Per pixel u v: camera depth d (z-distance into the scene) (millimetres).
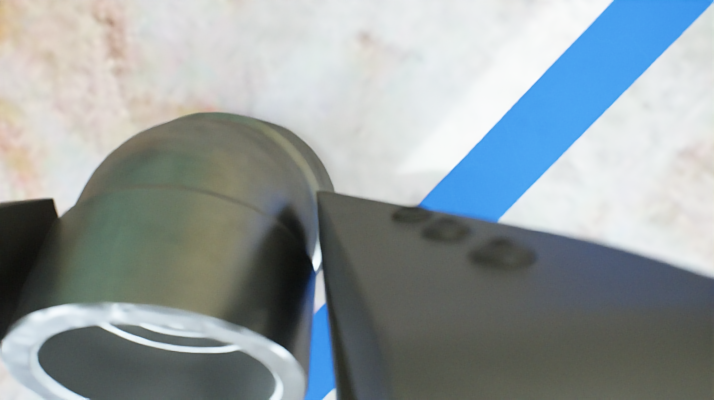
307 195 104
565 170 123
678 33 118
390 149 127
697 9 118
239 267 77
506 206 125
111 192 82
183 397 101
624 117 121
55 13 132
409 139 126
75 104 134
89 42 132
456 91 124
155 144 90
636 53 119
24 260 91
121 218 78
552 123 122
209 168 87
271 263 82
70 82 133
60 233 81
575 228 124
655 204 122
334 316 76
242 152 92
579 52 121
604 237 123
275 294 80
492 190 125
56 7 132
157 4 130
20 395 141
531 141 123
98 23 131
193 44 129
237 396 99
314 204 108
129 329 102
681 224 121
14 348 78
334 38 126
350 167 128
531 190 124
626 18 119
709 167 120
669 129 120
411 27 124
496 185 125
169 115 131
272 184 92
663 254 122
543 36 121
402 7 124
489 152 124
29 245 92
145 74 131
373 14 125
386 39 125
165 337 104
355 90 126
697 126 120
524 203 125
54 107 134
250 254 80
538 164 123
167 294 71
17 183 137
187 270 74
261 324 76
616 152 122
